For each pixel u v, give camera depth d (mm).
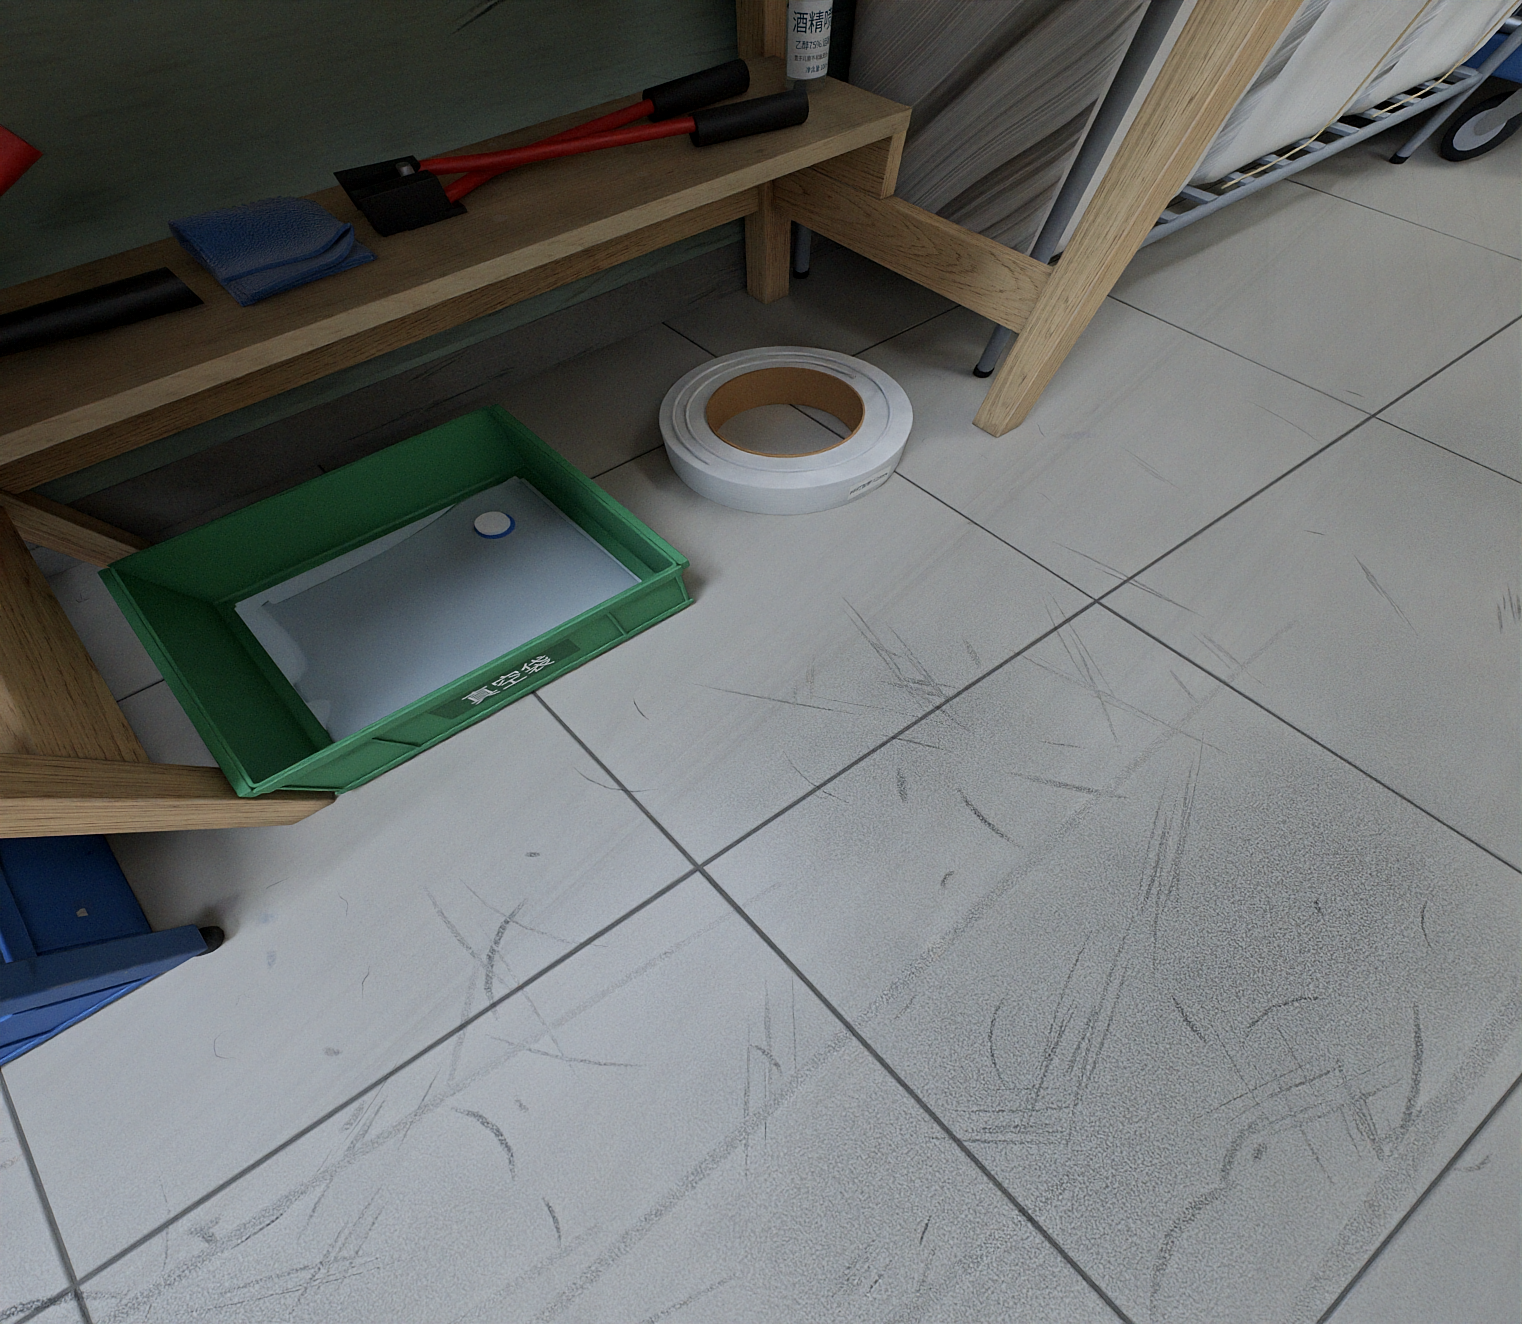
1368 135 815
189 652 521
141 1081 448
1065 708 570
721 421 741
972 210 643
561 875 509
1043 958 474
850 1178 414
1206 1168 413
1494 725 552
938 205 666
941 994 464
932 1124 426
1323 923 480
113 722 424
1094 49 477
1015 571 640
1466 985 459
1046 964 472
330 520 629
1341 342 797
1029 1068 440
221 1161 425
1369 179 976
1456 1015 450
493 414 620
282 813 499
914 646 602
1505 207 932
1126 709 568
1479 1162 411
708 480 649
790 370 705
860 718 568
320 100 467
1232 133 682
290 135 474
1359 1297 382
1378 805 522
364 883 509
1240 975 464
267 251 416
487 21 482
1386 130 1046
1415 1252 391
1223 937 478
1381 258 879
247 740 482
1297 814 520
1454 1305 380
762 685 586
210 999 472
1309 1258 391
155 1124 436
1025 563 645
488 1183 417
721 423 745
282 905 502
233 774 446
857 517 678
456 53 488
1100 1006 458
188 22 401
